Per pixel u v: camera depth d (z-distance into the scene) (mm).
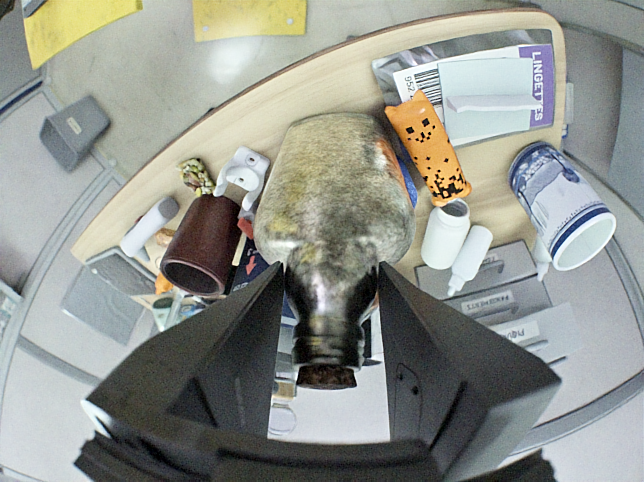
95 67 614
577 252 156
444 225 234
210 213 248
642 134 143
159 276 251
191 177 239
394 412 67
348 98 181
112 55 598
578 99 382
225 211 261
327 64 160
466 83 134
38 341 484
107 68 638
